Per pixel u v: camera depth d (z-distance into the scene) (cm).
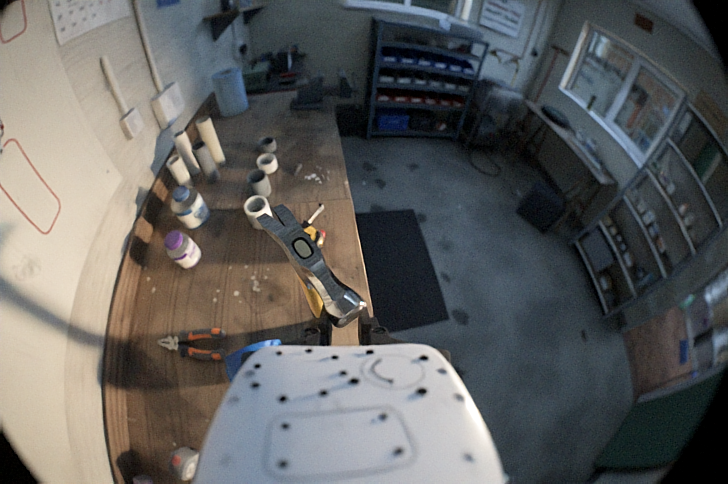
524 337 119.4
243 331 42.1
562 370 99.5
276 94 106.4
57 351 12.8
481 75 201.6
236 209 60.9
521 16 136.9
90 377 19.6
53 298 15.8
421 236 166.2
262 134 83.1
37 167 13.3
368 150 224.2
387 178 201.3
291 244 17.8
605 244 124.6
